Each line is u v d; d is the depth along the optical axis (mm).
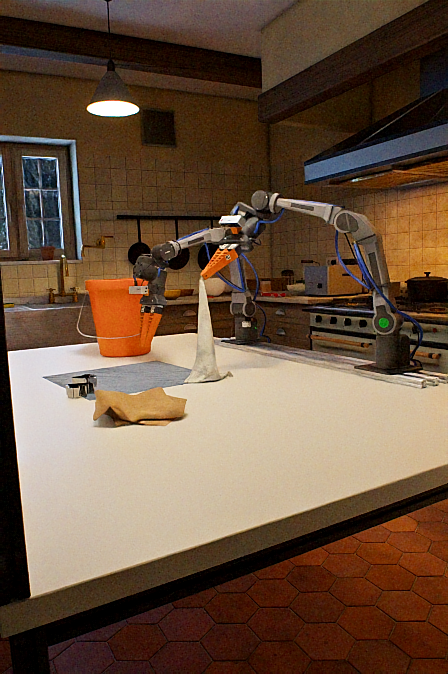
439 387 1286
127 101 2809
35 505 705
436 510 2406
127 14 3084
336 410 1117
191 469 816
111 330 1884
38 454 906
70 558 570
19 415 1163
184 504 695
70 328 3567
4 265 3978
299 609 1745
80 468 835
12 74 3866
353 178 3549
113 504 701
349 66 2656
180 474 797
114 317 1870
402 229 3603
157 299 1710
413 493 767
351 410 1113
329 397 1229
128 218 4338
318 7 2853
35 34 3119
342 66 2700
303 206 1482
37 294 4101
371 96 3742
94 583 532
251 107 4805
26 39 3100
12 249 4179
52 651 1582
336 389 1305
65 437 996
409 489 762
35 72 3922
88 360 1866
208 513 667
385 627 1640
